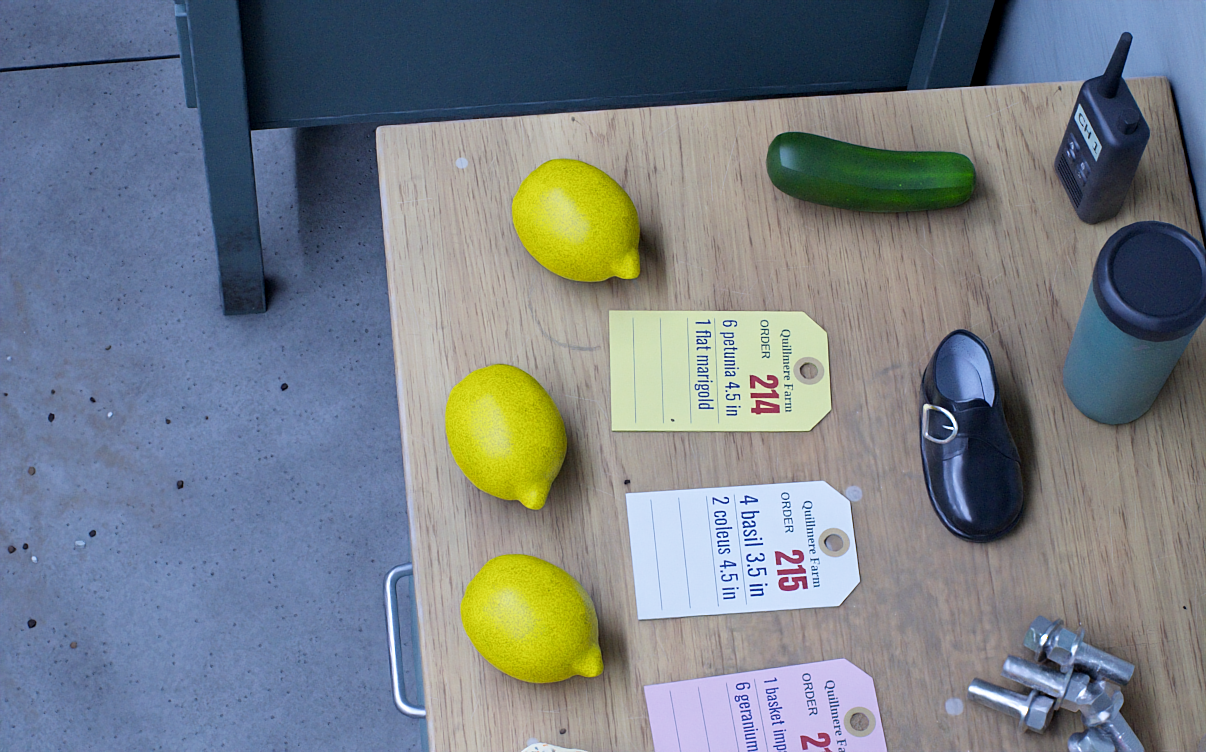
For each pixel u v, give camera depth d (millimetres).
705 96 2921
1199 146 2221
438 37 2774
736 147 2223
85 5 3264
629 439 2123
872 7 2808
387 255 2173
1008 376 2159
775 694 2049
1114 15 2424
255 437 3067
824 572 2087
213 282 3135
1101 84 2118
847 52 2876
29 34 3246
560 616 1992
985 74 2901
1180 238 2025
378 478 3056
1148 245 2023
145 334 3107
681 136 2224
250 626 2984
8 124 3199
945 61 2821
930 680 2061
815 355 2155
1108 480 2130
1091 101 2124
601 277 2135
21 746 2919
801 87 2925
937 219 2208
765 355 2152
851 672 2058
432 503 2095
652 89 2899
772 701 2047
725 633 2067
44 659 2957
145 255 3144
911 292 2182
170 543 3015
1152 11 2314
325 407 3084
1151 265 2017
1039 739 2048
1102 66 2474
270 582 3004
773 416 2133
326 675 2967
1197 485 2132
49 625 2972
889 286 2183
